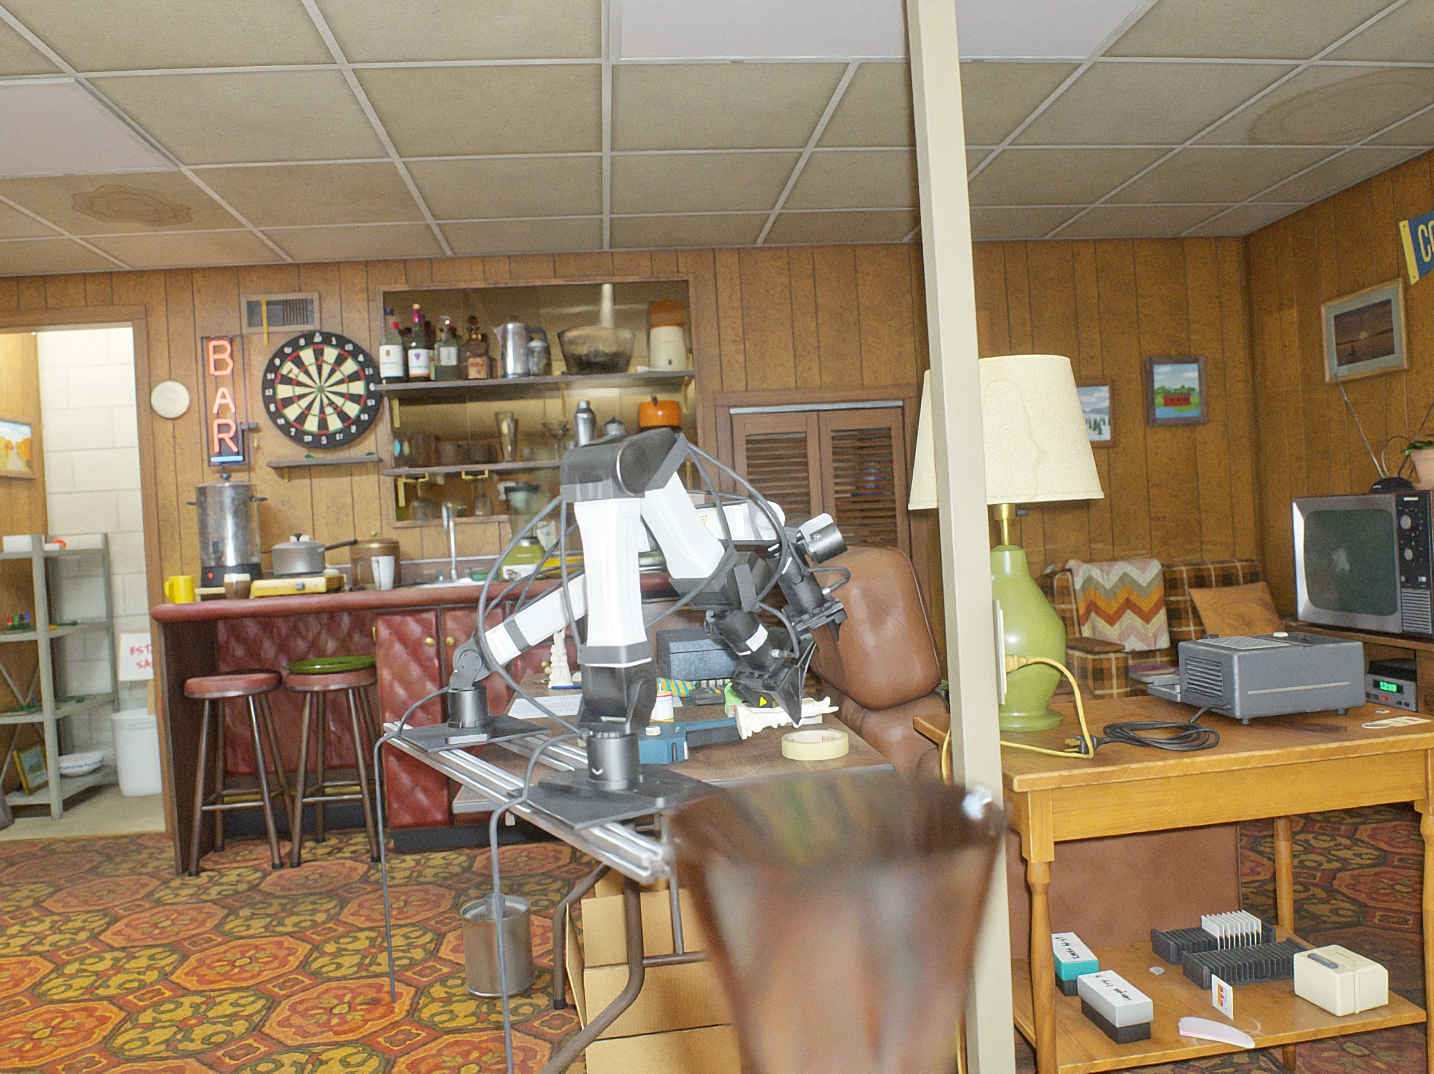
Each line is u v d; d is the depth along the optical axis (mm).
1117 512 4313
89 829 4073
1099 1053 1465
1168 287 4334
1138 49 2502
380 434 3979
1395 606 3029
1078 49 2465
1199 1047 1462
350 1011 2353
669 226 3801
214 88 2407
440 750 1519
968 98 2760
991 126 2975
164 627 3431
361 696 3680
